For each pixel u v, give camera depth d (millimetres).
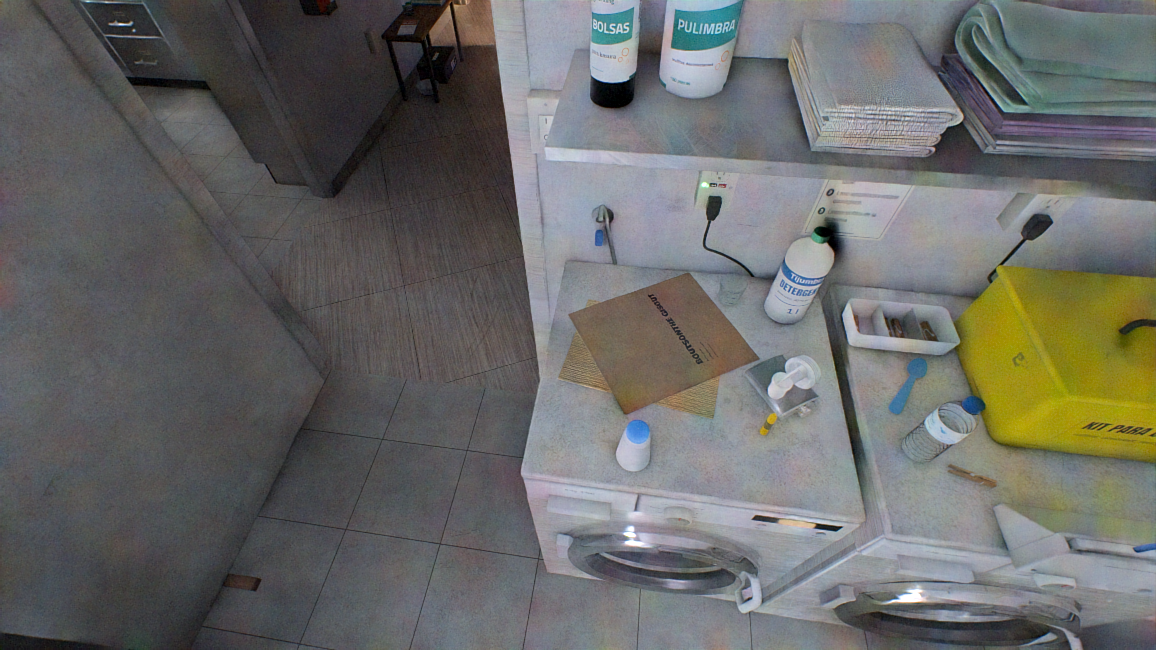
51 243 1012
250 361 1594
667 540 997
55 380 1042
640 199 1088
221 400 1490
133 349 1204
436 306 2258
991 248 1057
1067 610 931
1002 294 921
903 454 902
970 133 678
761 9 772
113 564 1203
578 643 1456
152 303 1242
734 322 1094
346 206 2708
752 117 714
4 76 913
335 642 1469
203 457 1443
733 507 875
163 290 1268
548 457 912
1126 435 825
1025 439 879
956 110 589
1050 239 1019
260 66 2197
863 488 918
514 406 1938
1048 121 605
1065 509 838
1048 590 927
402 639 1470
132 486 1234
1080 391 766
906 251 1095
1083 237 1004
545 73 900
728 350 1042
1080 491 855
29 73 949
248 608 1528
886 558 916
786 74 789
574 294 1153
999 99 614
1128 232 981
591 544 1069
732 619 1485
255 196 2777
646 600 1520
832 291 1149
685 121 711
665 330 1076
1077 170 624
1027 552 760
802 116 713
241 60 2274
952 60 721
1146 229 971
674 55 713
